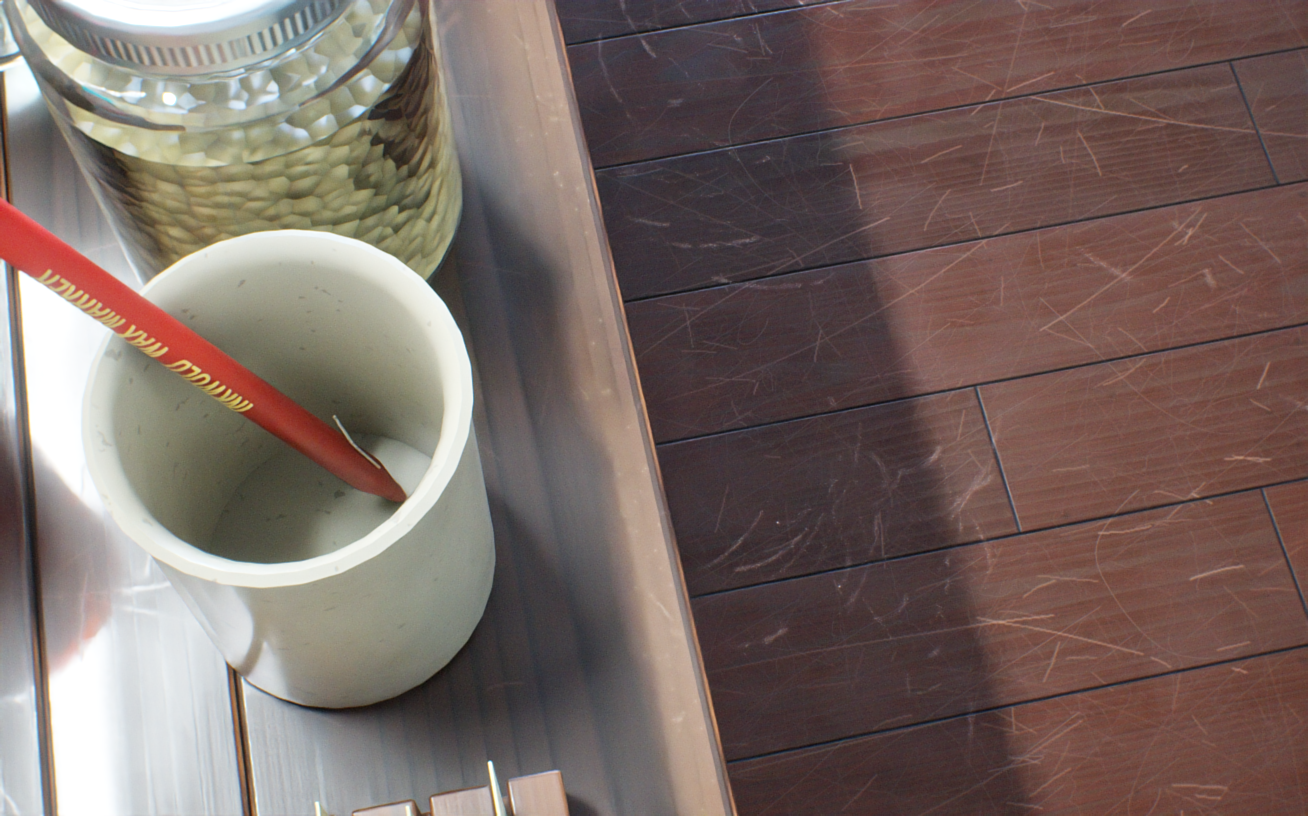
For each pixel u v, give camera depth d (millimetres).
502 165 460
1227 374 1454
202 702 402
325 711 402
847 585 1379
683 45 1580
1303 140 1545
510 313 443
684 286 1483
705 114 1551
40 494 422
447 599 372
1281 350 1464
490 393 434
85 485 423
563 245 450
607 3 1598
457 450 328
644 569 416
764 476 1415
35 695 403
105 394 333
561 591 414
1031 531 1399
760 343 1462
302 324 370
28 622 410
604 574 415
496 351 438
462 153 461
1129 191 1523
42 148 461
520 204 455
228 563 319
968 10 1598
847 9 1597
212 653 407
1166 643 1363
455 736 400
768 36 1585
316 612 337
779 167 1530
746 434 1430
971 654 1358
